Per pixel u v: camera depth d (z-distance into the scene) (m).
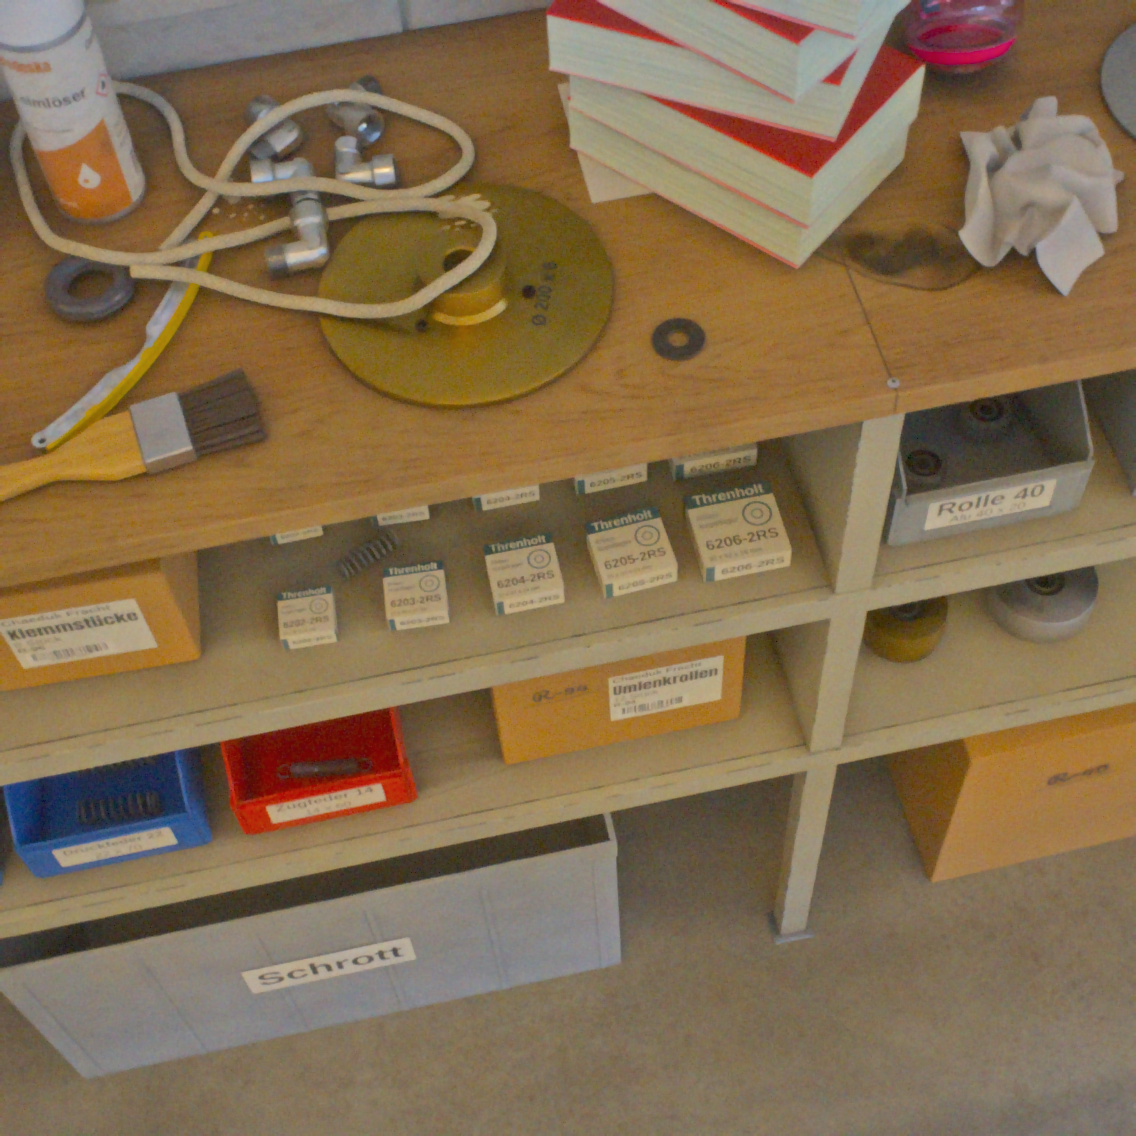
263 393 1.079
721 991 1.824
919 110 1.196
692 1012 1.813
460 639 1.263
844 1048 1.783
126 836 1.421
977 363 1.065
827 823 1.927
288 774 1.495
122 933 1.886
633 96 1.096
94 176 1.136
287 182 1.142
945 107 1.196
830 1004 1.810
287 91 1.238
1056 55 1.221
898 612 1.518
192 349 1.102
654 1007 1.818
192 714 1.238
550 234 1.137
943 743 1.712
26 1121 1.781
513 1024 1.814
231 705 1.242
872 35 1.064
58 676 1.249
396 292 1.114
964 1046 1.779
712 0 0.994
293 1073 1.796
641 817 1.942
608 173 1.175
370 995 1.770
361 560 1.292
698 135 1.081
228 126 1.220
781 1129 1.740
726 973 1.835
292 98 1.234
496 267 1.089
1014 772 1.675
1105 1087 1.748
